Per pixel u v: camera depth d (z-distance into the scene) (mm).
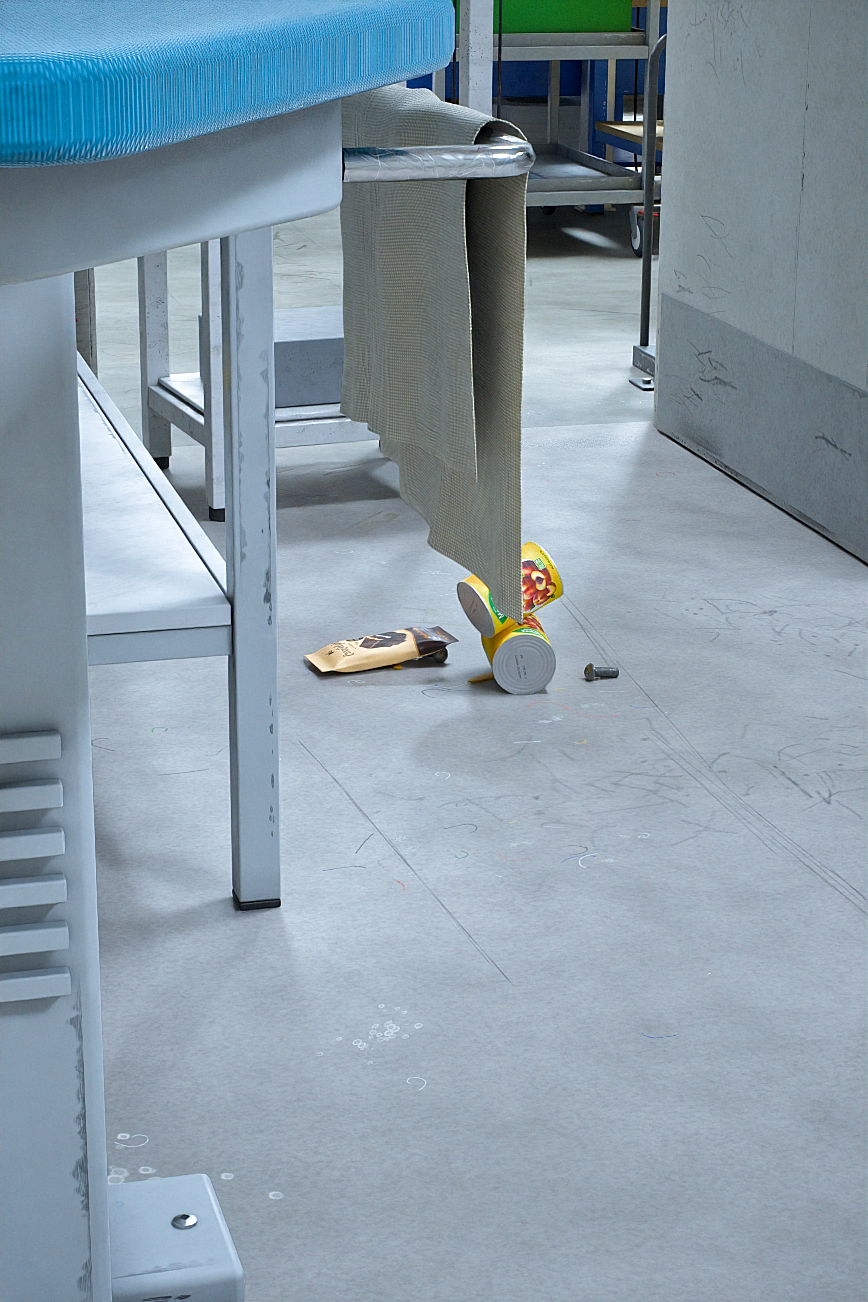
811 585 3377
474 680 2972
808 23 3521
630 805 2598
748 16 3731
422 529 3637
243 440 2195
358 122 1243
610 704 2903
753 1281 1739
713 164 3912
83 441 2846
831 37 3449
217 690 2940
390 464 4016
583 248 6178
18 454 1385
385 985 2184
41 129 655
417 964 2226
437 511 1217
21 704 1429
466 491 1194
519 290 1091
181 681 2971
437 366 1152
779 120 3646
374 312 1227
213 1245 1703
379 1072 2030
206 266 3552
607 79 6626
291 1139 1924
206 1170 1878
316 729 2813
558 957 2242
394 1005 2147
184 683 2964
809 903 2361
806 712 2881
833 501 3555
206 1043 2076
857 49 3371
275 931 2291
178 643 2245
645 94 5951
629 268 5891
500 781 2662
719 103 3869
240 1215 1817
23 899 1453
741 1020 2125
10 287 1356
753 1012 2139
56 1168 1525
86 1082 1512
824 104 3488
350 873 2421
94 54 665
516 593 1137
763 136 3709
